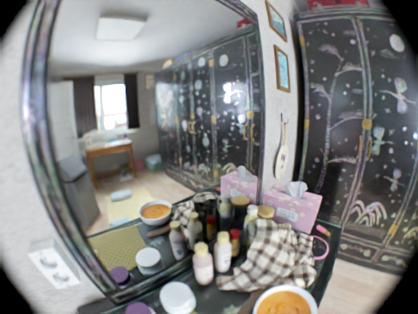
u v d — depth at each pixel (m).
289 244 0.411
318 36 0.662
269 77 0.624
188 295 0.262
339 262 0.771
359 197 0.676
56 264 0.165
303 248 0.378
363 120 0.603
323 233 0.444
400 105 0.372
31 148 0.129
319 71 0.750
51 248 0.158
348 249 0.718
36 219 0.162
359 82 0.564
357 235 0.671
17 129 0.130
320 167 0.893
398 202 0.426
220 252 0.352
